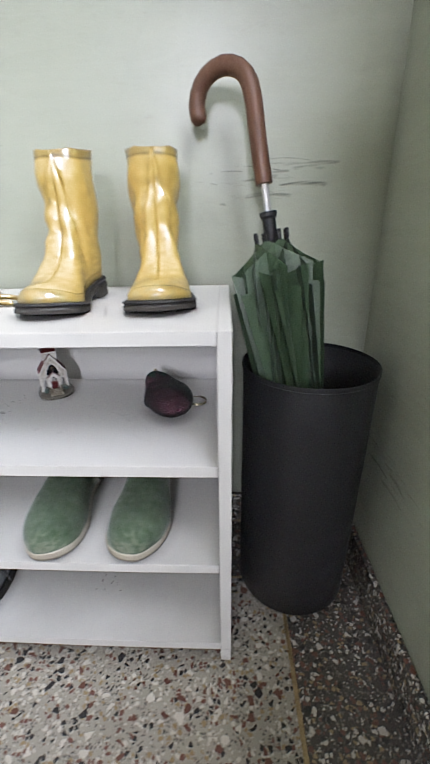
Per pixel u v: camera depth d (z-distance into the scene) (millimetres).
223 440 410
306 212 594
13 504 620
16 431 517
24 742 487
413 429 503
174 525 571
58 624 595
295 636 615
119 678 560
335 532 577
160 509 547
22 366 688
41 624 595
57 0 492
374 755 468
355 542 697
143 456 455
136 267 638
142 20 499
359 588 674
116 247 626
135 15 497
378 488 620
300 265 504
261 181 493
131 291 417
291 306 511
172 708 523
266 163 486
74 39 510
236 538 814
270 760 467
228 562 489
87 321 406
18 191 594
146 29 503
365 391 482
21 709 522
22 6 495
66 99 540
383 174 568
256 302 520
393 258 560
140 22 500
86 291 493
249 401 545
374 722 501
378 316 618
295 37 501
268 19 494
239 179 577
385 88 522
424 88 462
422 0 459
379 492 616
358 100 529
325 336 679
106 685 551
